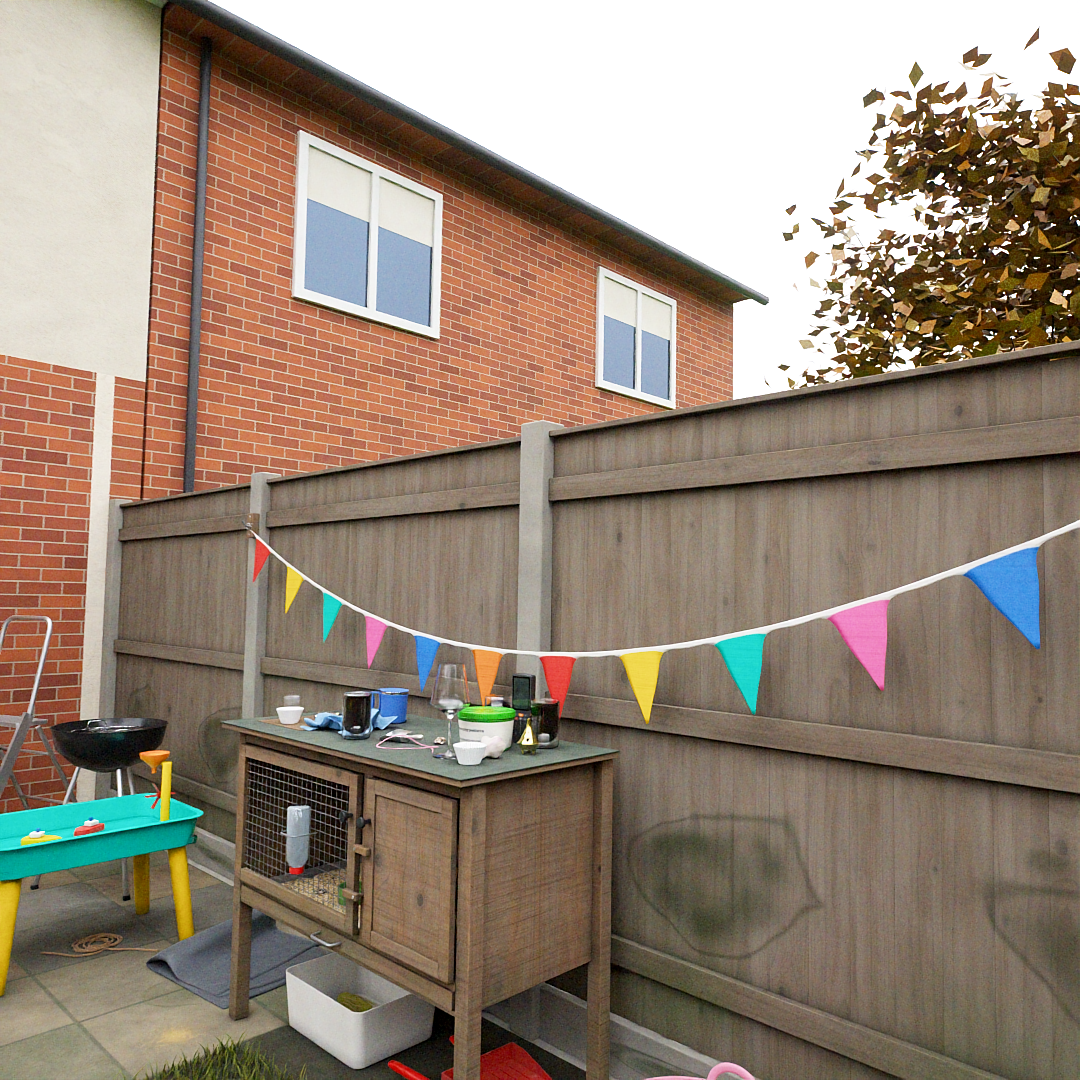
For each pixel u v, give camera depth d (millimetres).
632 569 2411
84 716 4991
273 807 2717
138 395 5261
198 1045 2464
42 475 4867
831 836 1968
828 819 1975
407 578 3131
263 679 3814
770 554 2113
